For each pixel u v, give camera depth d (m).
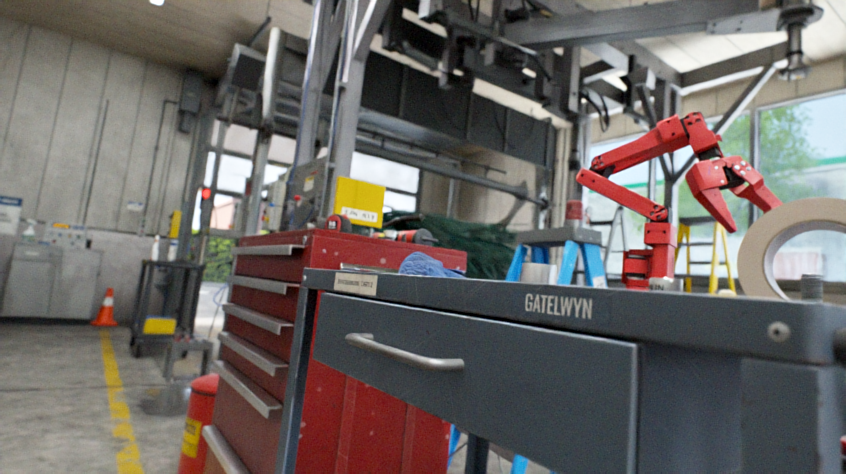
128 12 5.389
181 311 4.927
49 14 5.611
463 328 0.463
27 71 5.814
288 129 7.586
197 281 4.379
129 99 6.420
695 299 0.294
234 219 4.202
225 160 7.049
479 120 5.288
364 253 1.179
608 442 0.323
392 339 0.563
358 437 1.148
